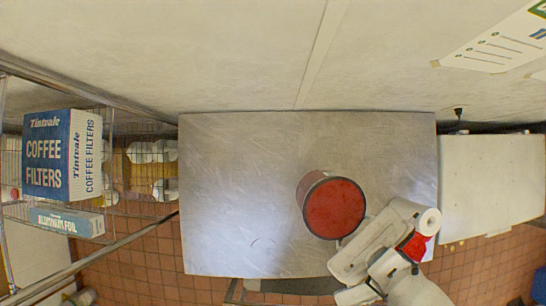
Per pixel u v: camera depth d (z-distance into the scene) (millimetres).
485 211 934
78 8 196
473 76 441
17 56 252
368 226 467
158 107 775
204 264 858
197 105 778
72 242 1658
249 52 383
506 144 961
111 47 308
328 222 483
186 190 879
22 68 267
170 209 1748
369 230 459
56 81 356
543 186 947
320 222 481
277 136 898
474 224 929
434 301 278
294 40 343
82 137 488
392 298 332
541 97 530
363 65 439
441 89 569
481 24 238
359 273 406
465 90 558
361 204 488
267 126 901
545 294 1470
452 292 1711
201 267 856
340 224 485
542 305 1535
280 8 258
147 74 448
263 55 398
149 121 918
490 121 1141
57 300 1291
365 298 587
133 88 533
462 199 938
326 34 318
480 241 1751
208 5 243
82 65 351
